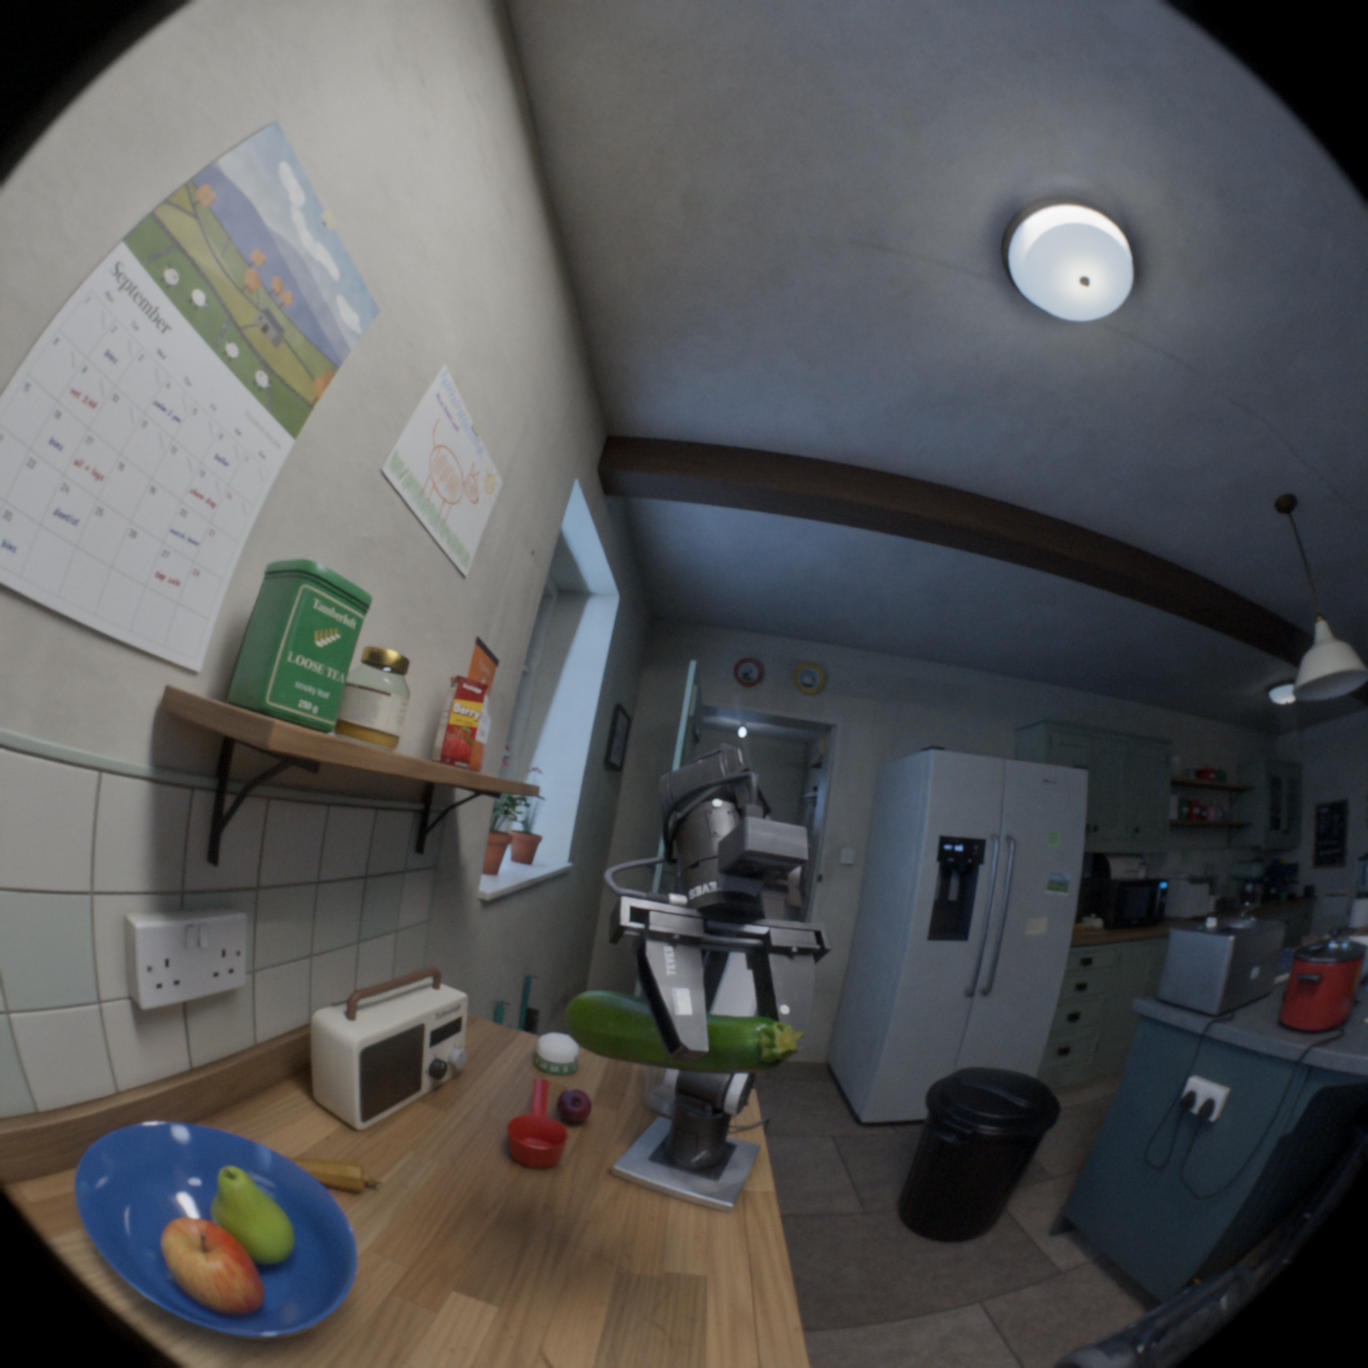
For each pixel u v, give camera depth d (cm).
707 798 38.3
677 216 74.2
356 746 36.7
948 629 241.4
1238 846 233.3
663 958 27.1
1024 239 54.4
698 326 103.6
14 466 10.1
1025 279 61.6
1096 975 182.4
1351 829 137.3
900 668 289.8
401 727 49.2
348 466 48.8
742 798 38.2
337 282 35.4
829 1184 121.9
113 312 13.2
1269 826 207.4
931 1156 99.6
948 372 99.1
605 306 100.2
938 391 106.0
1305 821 197.6
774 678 291.7
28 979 10.1
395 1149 35.0
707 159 60.3
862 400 116.8
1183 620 162.9
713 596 259.4
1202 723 265.5
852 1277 70.8
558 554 179.0
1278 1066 30.4
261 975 39.4
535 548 112.5
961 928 186.1
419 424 59.7
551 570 193.5
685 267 87.1
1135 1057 80.1
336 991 53.1
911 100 38.5
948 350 92.7
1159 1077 67.1
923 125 42.8
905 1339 40.4
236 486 33.3
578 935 215.8
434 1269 19.6
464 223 51.5
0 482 9.2
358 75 18.3
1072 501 126.6
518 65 38.4
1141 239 42.6
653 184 67.0
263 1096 32.7
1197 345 56.0
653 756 283.9
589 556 177.3
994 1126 90.6
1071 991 182.1
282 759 36.0
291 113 15.8
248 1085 31.6
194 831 32.4
